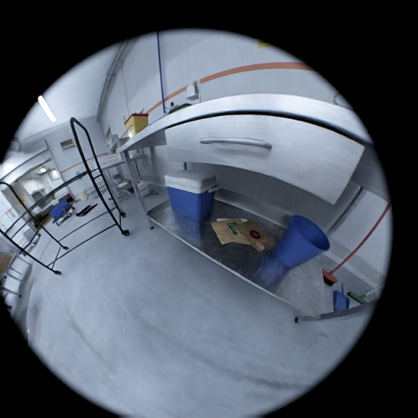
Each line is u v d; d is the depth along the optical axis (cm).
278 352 20.9
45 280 42.9
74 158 181.8
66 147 132.2
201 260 77.7
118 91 64.3
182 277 68.0
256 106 7.5
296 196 54.3
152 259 79.7
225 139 13.2
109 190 96.0
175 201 81.4
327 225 41.0
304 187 11.0
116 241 95.8
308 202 48.3
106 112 125.2
